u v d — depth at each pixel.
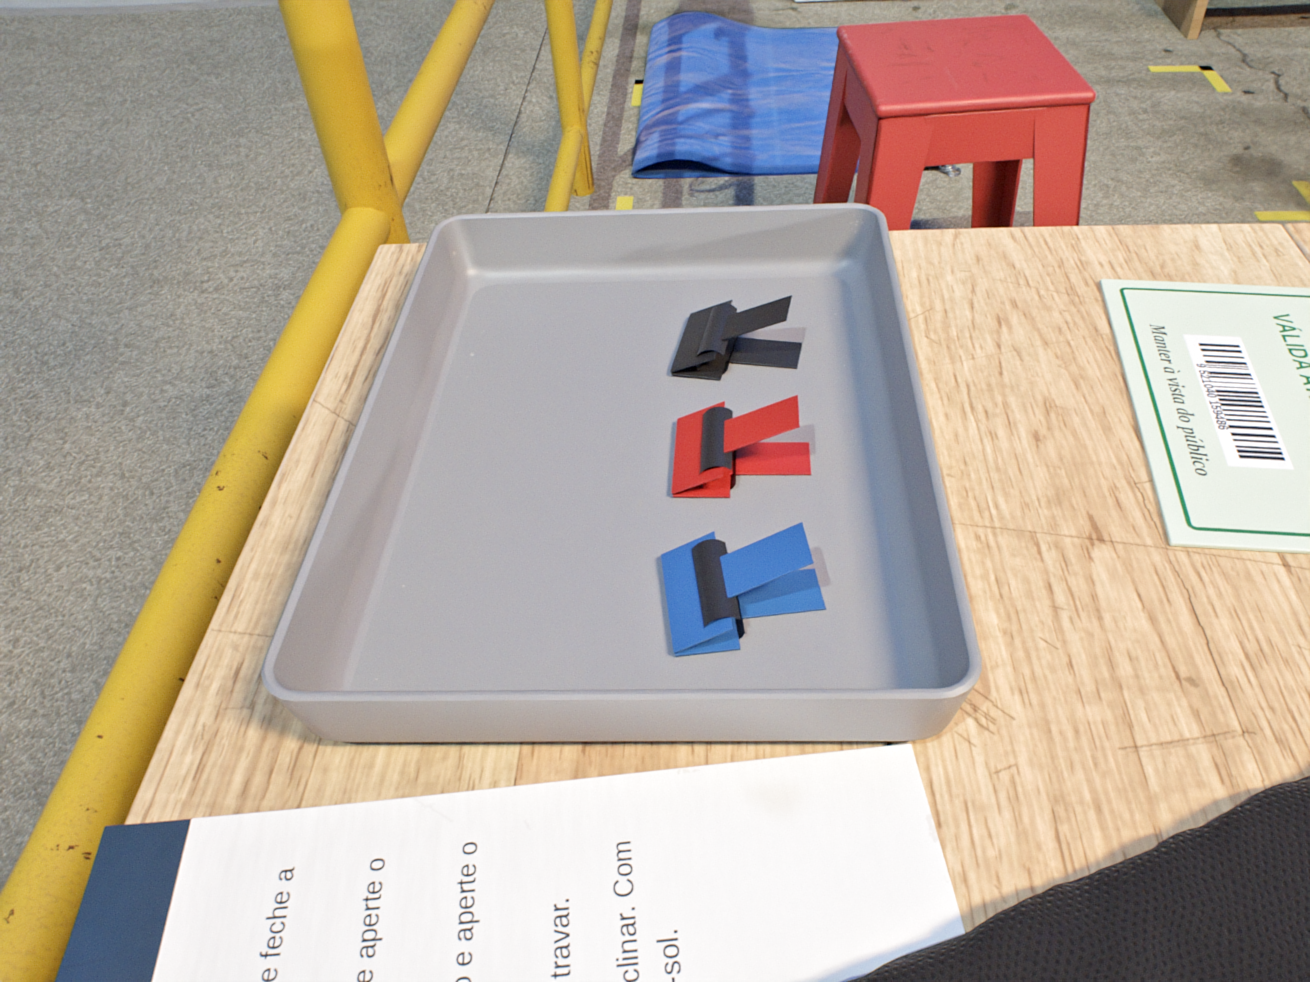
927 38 1.375
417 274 0.393
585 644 0.295
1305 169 1.931
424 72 0.994
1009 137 1.277
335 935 0.242
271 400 0.640
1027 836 0.253
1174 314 0.400
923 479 0.310
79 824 0.437
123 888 0.252
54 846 0.428
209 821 0.265
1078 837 0.252
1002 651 0.293
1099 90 2.207
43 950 0.404
